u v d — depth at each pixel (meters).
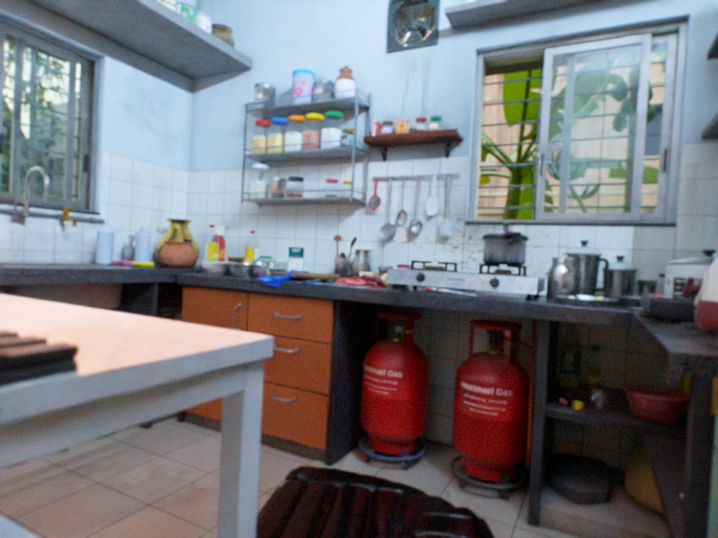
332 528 1.481
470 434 1.880
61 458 2.017
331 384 2.074
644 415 1.622
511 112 3.814
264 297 2.223
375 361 2.085
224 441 0.764
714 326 0.931
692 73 1.924
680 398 1.665
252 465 0.773
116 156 2.764
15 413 0.440
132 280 2.240
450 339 2.385
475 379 1.874
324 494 1.682
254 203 2.985
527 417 1.893
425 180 2.451
